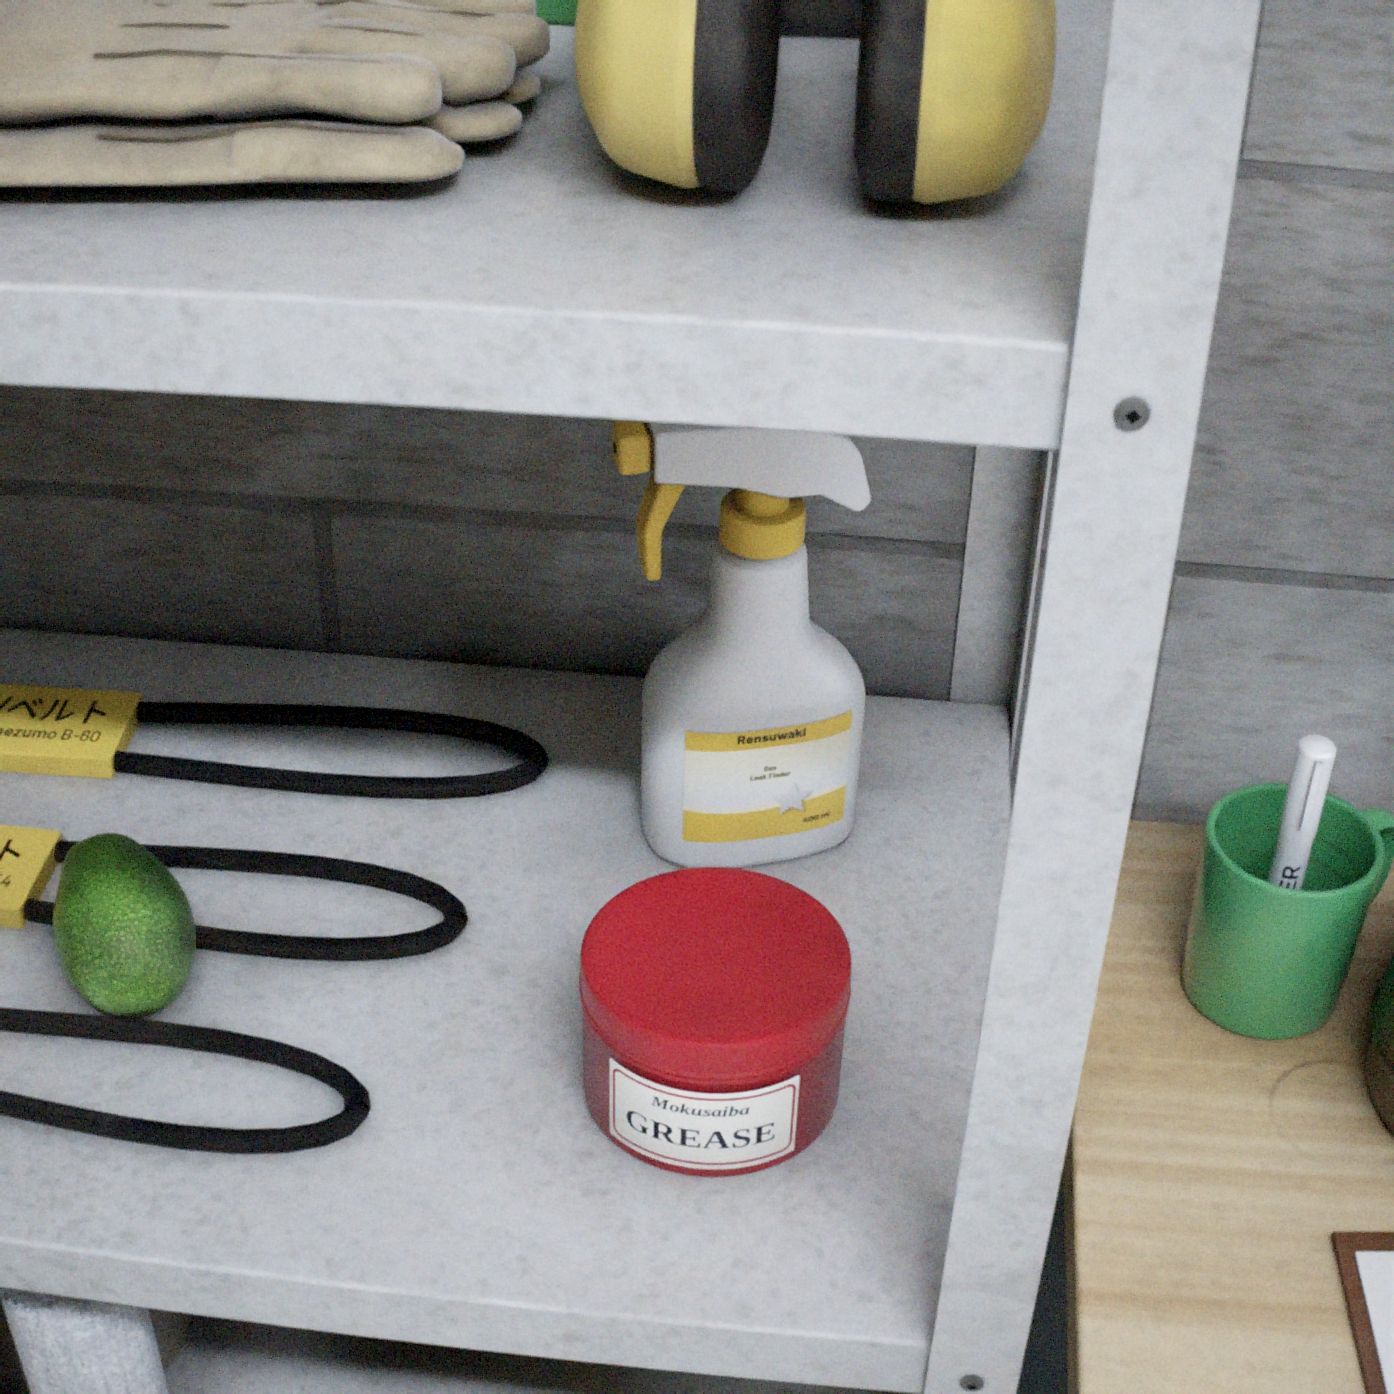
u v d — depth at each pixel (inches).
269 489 40.37
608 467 39.26
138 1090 32.34
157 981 32.59
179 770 38.41
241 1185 30.84
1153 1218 34.08
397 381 21.04
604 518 39.91
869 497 33.79
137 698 39.90
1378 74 33.24
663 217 22.28
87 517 41.22
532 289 20.77
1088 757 22.56
